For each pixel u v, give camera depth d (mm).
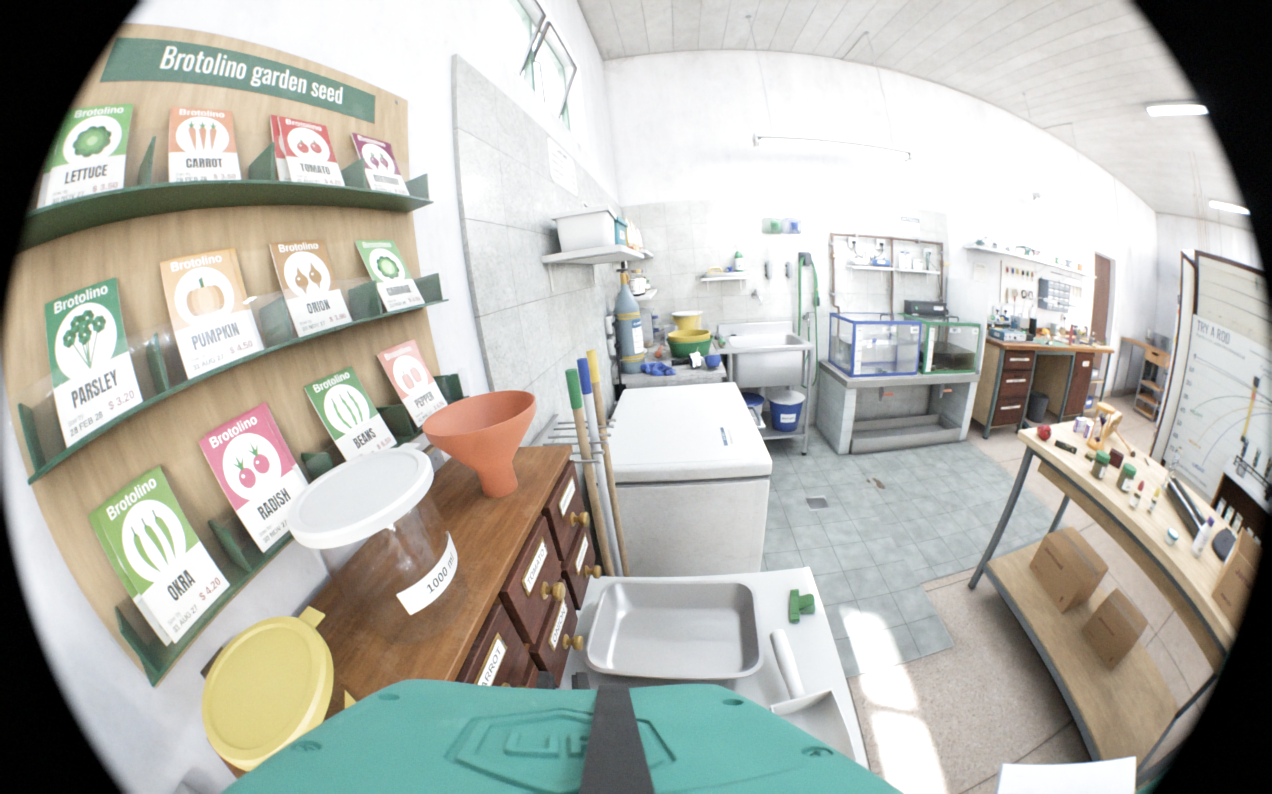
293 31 130
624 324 1915
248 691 84
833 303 2673
